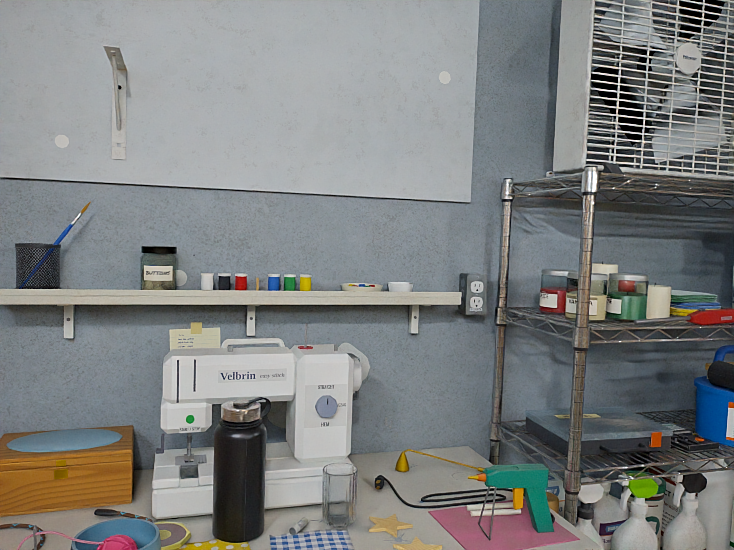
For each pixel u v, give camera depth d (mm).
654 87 1371
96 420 1343
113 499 1189
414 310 1523
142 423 1372
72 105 1272
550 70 1607
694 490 1420
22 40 1236
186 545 1044
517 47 1574
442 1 1492
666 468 1630
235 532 1057
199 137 1350
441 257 1555
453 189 1537
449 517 1187
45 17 1245
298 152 1417
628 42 1336
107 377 1343
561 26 1374
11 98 1238
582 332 1227
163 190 1349
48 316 1299
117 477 1189
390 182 1487
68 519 1126
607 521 1493
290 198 1432
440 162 1522
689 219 1776
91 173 1292
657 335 1773
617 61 1428
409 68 1480
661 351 1781
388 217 1506
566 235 1658
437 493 1290
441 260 1556
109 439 1228
